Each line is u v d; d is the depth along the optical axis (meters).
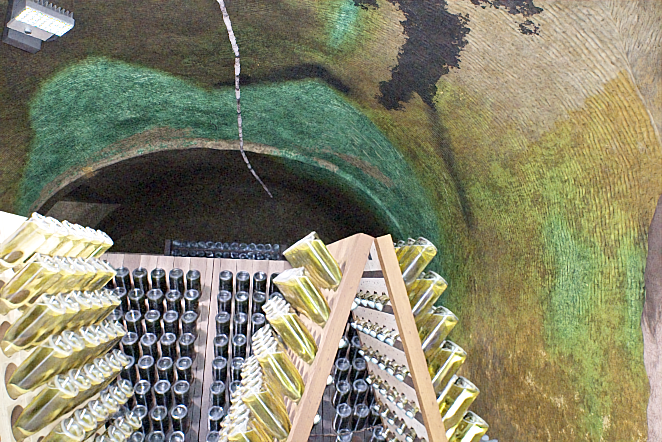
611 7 1.358
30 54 2.121
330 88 2.631
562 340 1.883
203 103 3.002
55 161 3.071
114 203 4.598
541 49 1.616
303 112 3.011
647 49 1.422
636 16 1.373
